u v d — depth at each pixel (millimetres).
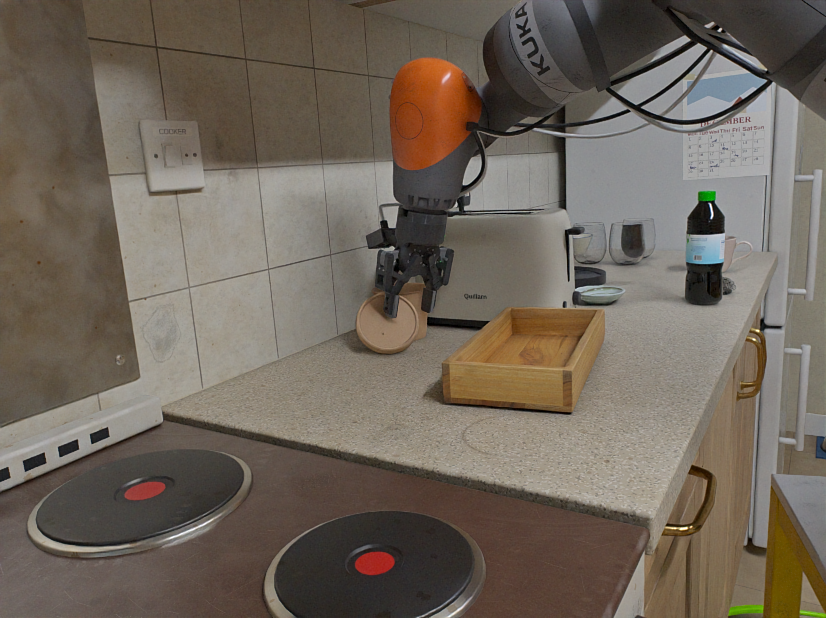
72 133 728
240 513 580
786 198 1716
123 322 796
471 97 910
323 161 1098
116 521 563
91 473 660
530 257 1065
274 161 1001
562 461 627
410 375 910
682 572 915
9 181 675
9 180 675
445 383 784
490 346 935
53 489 648
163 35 823
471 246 1105
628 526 523
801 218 2614
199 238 890
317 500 594
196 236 885
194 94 869
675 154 1831
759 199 1748
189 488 615
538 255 1063
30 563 523
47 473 685
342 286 1162
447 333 1121
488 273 1100
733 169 1764
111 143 773
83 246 747
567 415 737
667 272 1547
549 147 1973
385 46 1228
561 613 428
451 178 943
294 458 684
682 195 1844
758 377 1339
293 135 1033
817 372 2700
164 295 848
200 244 892
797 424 1850
